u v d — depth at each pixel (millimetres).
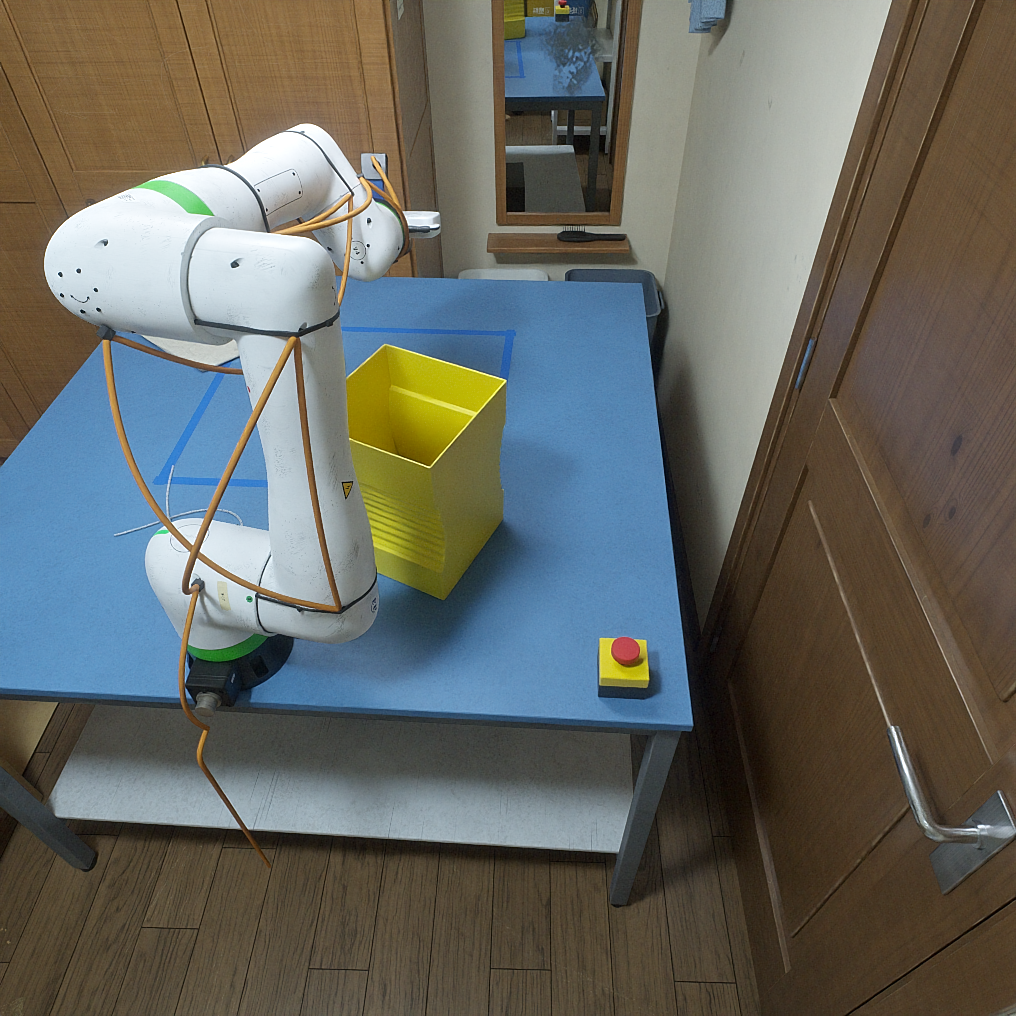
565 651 1137
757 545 1574
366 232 1098
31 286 2134
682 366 2371
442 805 1588
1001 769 759
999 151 783
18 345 2279
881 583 1022
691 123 2282
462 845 1754
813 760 1267
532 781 1623
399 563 1189
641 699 1078
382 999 1539
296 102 1769
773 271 1493
